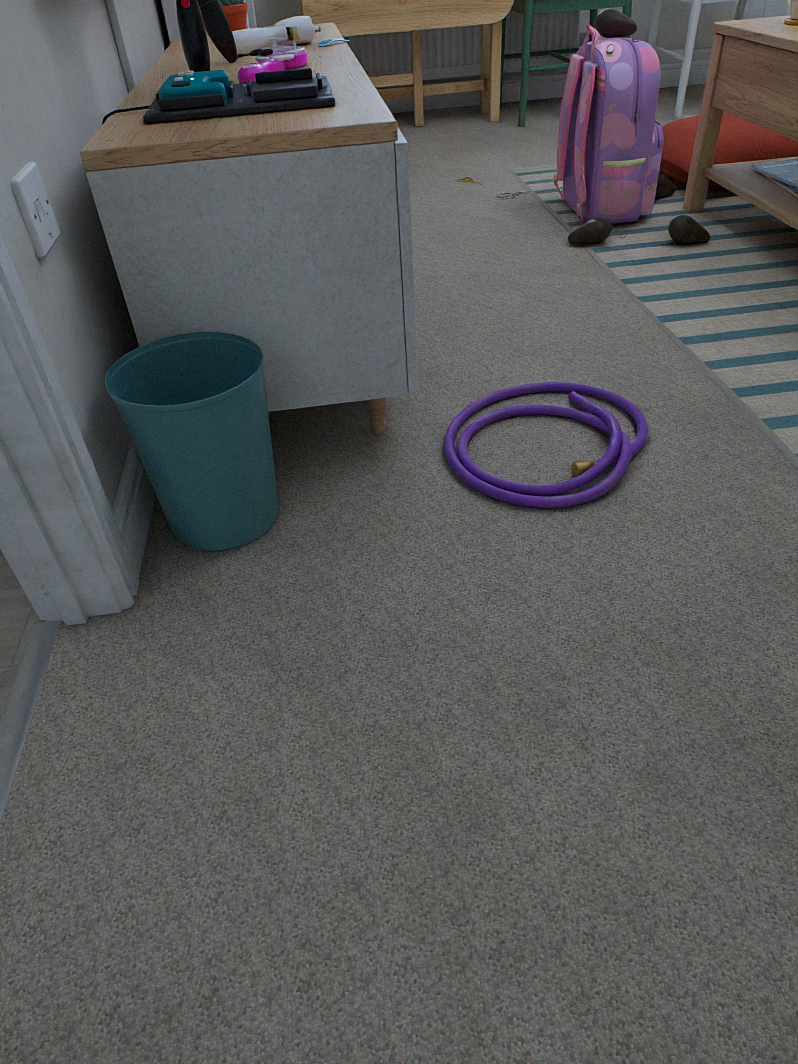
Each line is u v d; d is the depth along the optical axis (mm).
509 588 990
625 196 1955
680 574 991
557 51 3218
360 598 993
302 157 956
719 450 1205
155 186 955
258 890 700
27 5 943
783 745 785
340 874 708
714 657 881
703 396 1336
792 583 966
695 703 832
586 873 694
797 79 1583
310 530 1110
